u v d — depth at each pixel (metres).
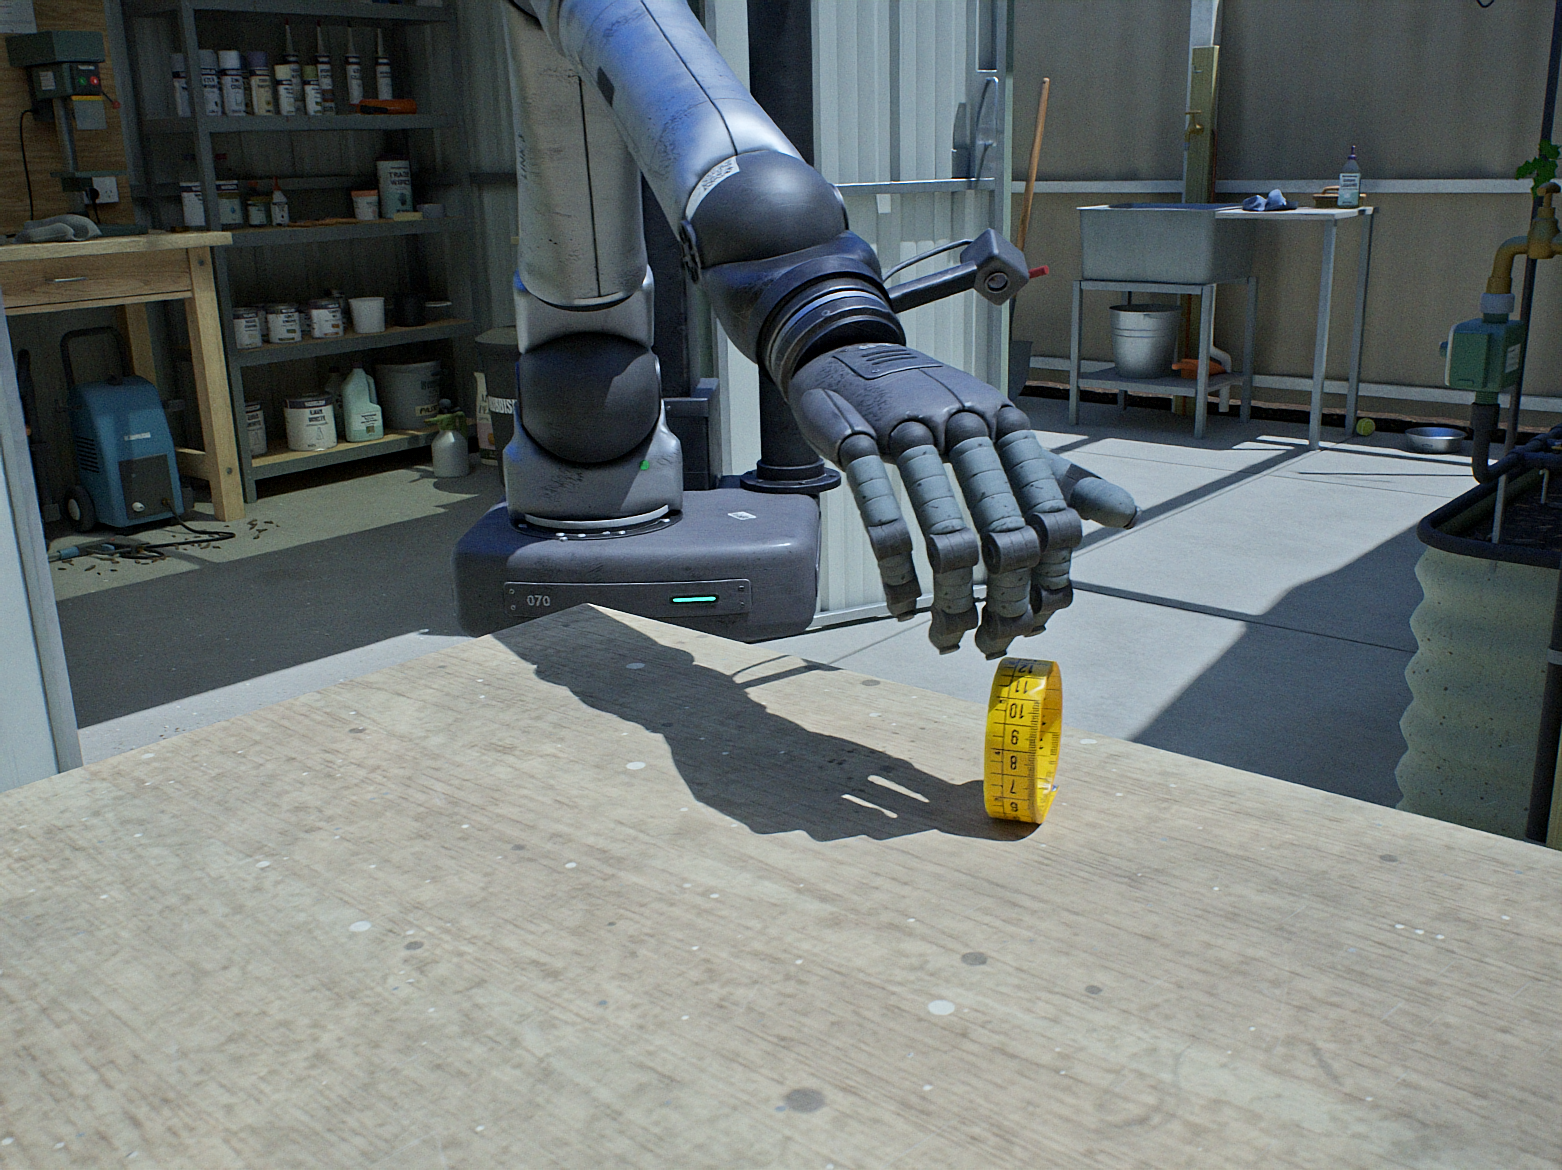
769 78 1.199
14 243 4.236
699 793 0.631
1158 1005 0.469
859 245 0.669
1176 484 4.939
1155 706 3.045
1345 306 5.735
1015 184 6.479
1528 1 5.084
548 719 0.717
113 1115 0.430
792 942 0.512
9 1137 0.421
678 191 0.710
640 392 1.146
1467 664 1.996
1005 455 0.568
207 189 4.728
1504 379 1.760
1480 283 5.391
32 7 4.592
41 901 0.555
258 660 3.462
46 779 0.664
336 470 5.509
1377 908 0.523
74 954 0.517
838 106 3.275
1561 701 1.819
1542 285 5.257
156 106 4.990
